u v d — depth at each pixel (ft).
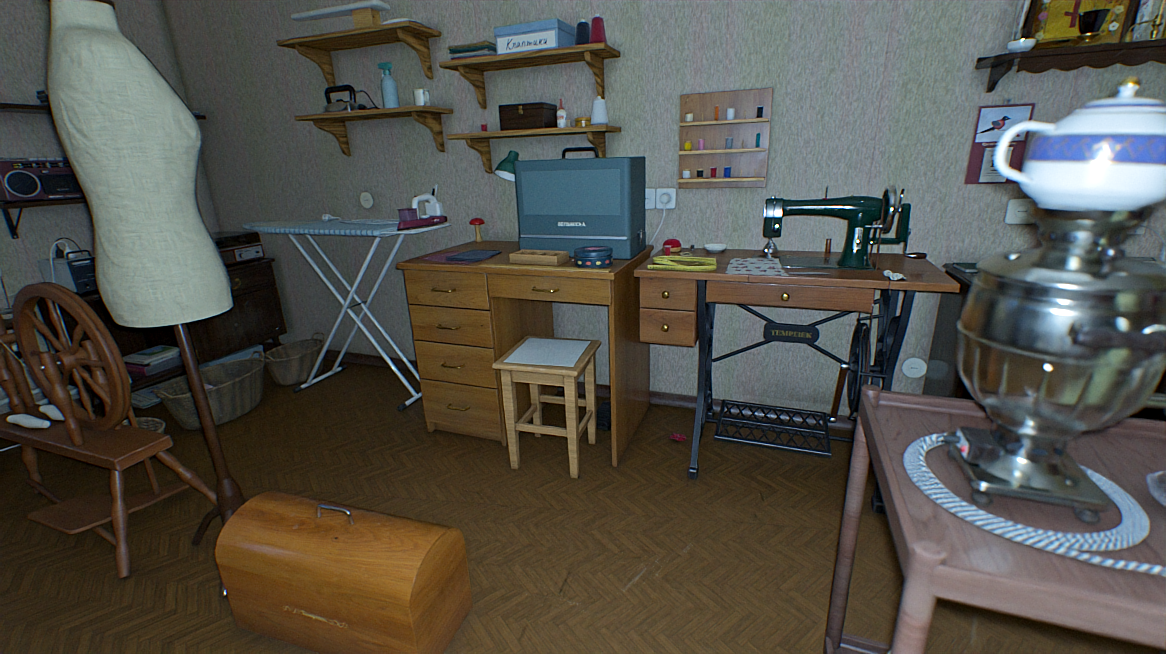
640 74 6.612
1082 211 1.740
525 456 6.622
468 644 4.071
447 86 7.619
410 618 3.557
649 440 6.890
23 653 4.139
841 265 5.375
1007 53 4.841
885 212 5.133
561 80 6.995
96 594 4.692
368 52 7.918
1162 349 1.537
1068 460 2.172
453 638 4.127
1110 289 1.668
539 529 5.307
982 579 1.670
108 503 5.539
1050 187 1.776
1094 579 1.724
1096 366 1.723
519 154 7.537
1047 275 1.780
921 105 5.673
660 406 7.812
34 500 6.089
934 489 2.168
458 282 6.277
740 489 5.823
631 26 6.480
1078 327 1.633
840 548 3.272
